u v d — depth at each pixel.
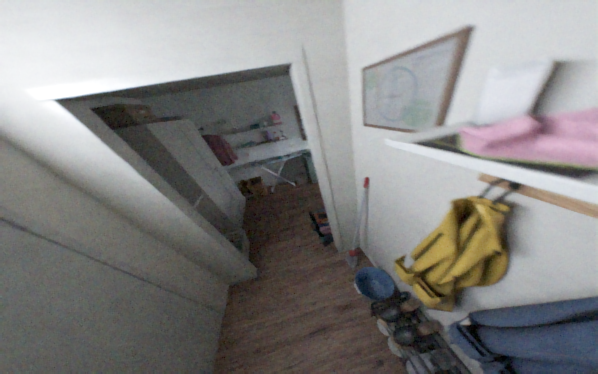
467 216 0.457
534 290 0.418
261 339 1.249
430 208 0.640
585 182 0.135
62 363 0.576
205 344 1.153
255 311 1.429
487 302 0.564
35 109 0.621
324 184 1.172
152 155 1.454
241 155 3.098
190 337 1.068
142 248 1.004
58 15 0.511
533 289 0.419
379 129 0.741
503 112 0.283
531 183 0.162
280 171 3.171
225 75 0.724
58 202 0.731
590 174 0.138
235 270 1.568
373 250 1.481
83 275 0.713
